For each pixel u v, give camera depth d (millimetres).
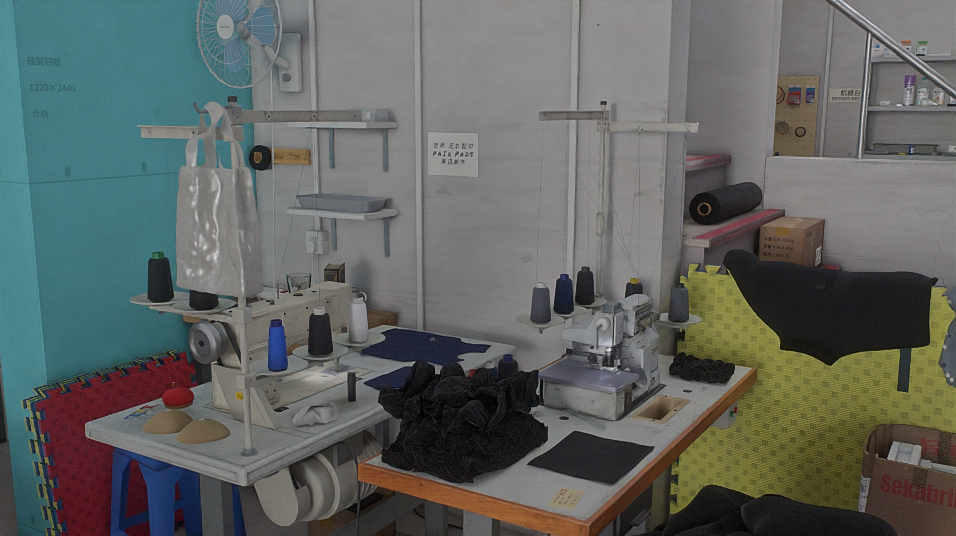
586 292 2686
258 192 3648
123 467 2845
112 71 3029
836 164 3601
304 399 2347
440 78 3097
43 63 2816
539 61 2887
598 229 2754
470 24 3000
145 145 3171
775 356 2768
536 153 2946
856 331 2586
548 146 2918
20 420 3059
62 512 2870
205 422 2075
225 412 2245
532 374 1994
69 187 2936
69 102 2905
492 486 1810
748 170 3790
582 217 2894
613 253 2856
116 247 3112
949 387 2521
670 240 2826
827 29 6390
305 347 2191
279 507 2144
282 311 2306
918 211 3470
